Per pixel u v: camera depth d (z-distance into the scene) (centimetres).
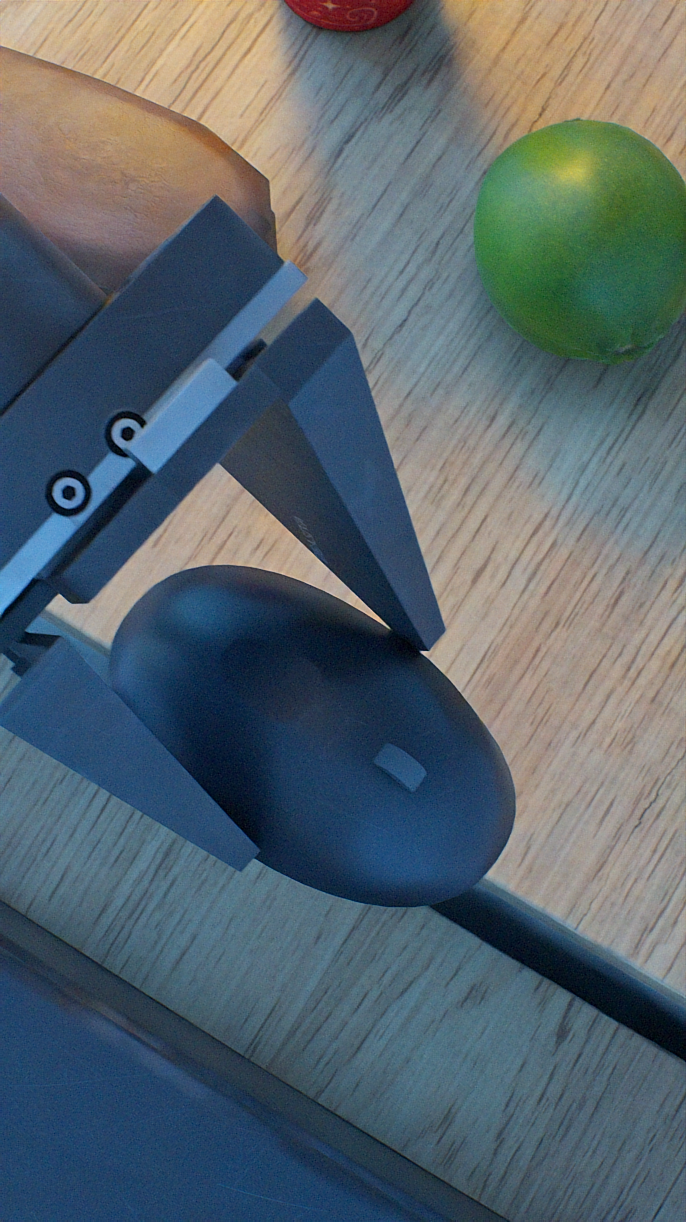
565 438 50.7
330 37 54.3
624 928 47.2
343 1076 59.1
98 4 54.9
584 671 49.0
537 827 48.0
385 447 34.9
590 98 53.5
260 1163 42.2
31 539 30.6
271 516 50.4
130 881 60.9
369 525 35.7
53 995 43.4
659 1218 57.5
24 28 54.8
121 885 60.9
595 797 48.1
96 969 55.9
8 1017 43.2
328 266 52.3
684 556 49.7
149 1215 41.9
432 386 51.3
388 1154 54.0
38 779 61.9
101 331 30.9
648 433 50.7
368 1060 59.2
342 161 53.2
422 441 50.8
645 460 50.5
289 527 39.4
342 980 59.9
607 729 48.6
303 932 60.3
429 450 50.8
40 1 55.0
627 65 53.7
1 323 30.8
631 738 48.5
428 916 60.3
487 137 53.2
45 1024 43.2
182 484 30.9
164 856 61.1
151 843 61.3
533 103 53.5
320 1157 42.5
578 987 75.2
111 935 60.5
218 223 31.6
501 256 47.3
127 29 54.6
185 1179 42.1
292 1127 44.5
